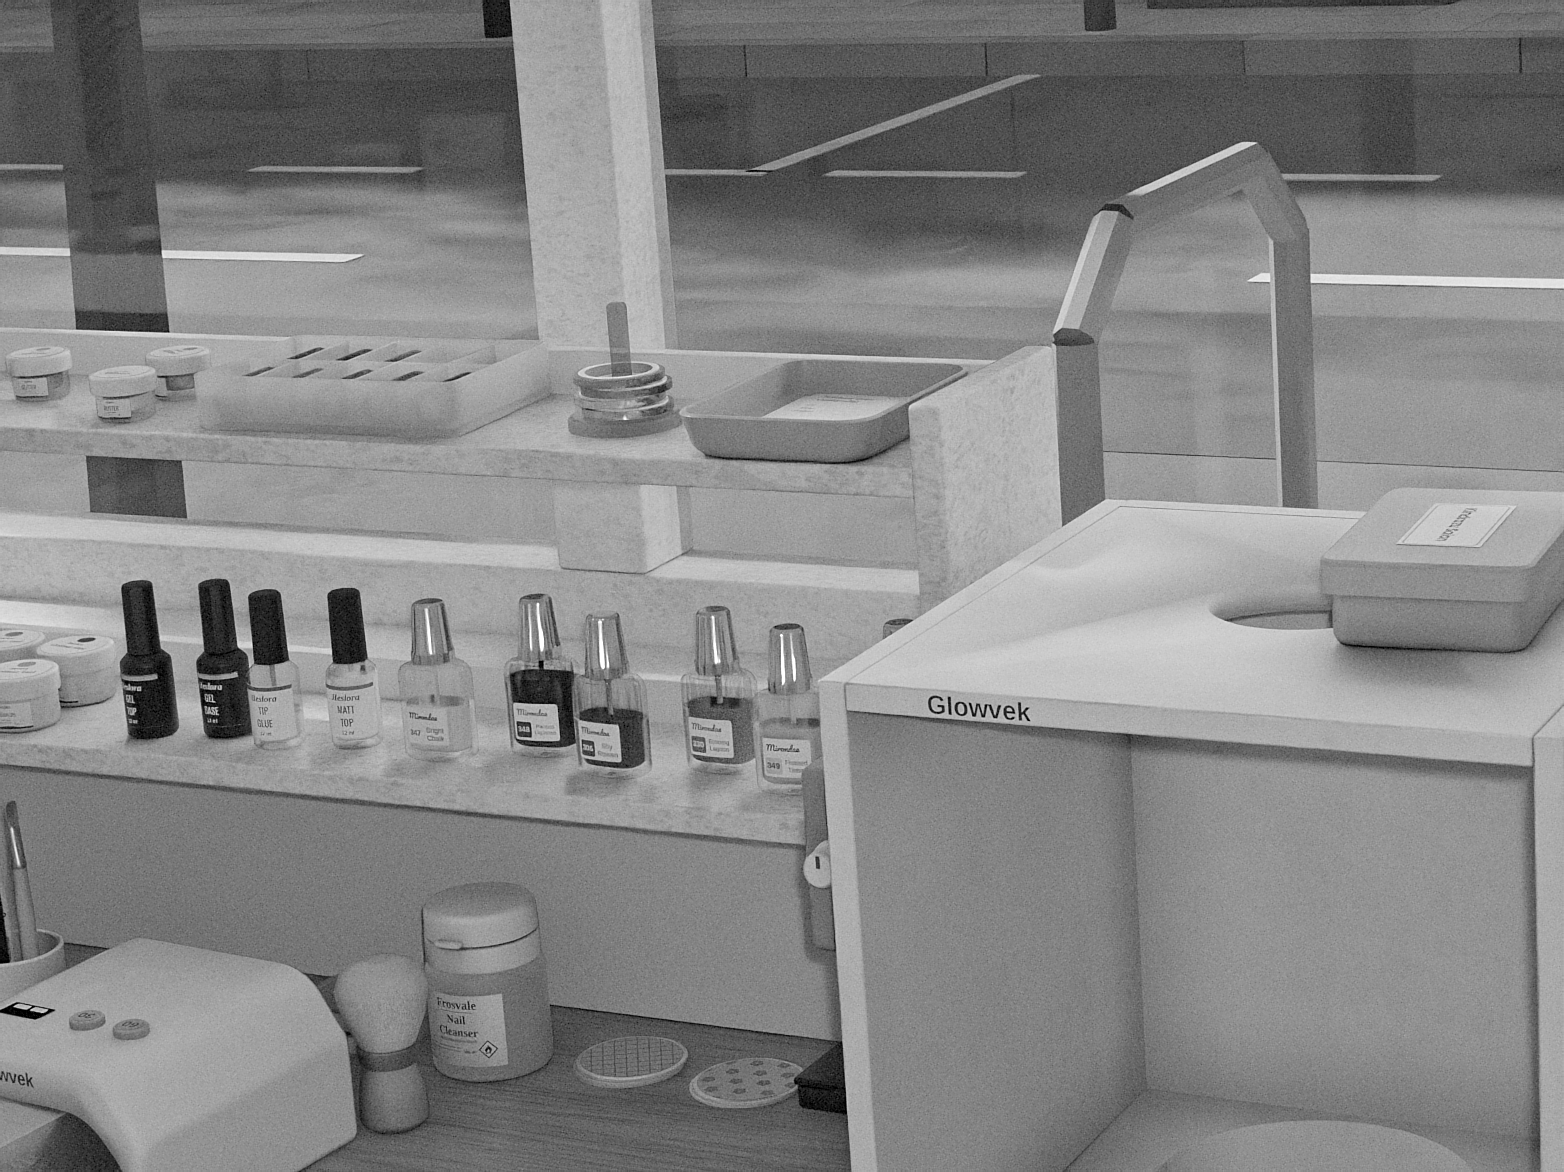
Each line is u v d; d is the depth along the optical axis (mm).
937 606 1549
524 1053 1863
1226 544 1615
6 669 1951
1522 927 1658
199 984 1778
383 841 1984
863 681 1449
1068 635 1493
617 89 1914
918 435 1634
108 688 1989
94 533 2152
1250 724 1374
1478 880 1662
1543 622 1452
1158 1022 1757
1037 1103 1650
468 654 1981
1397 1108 1710
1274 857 1706
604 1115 1813
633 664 1940
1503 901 1659
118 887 2079
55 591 2159
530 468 1735
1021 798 1614
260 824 2020
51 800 2085
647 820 1756
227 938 2052
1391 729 1348
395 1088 1800
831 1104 1794
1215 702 1390
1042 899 1641
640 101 1936
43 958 1868
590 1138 1787
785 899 1875
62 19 4740
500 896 1869
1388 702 1375
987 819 1582
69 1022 1733
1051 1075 1662
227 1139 1721
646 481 1707
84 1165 1780
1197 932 1734
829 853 1474
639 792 1771
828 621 1924
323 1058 1775
